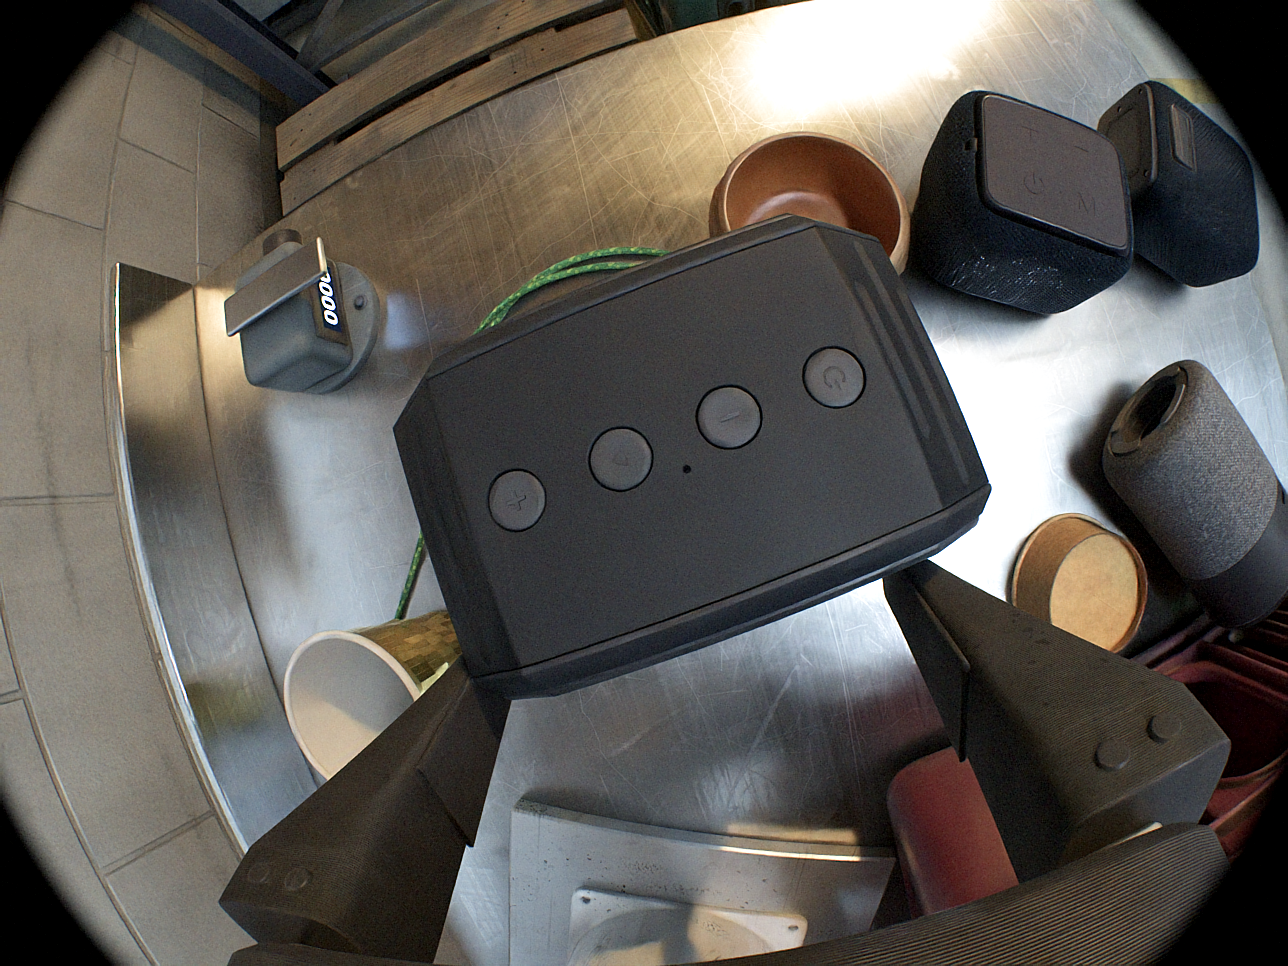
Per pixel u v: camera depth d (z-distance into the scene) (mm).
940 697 88
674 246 298
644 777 306
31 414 510
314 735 246
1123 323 253
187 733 646
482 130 316
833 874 274
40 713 423
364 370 331
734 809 298
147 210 767
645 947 250
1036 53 252
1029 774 55
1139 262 248
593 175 304
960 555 276
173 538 301
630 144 300
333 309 301
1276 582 169
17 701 394
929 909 171
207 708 285
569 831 299
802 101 283
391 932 65
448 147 320
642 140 299
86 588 557
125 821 480
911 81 270
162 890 478
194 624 298
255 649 342
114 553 621
